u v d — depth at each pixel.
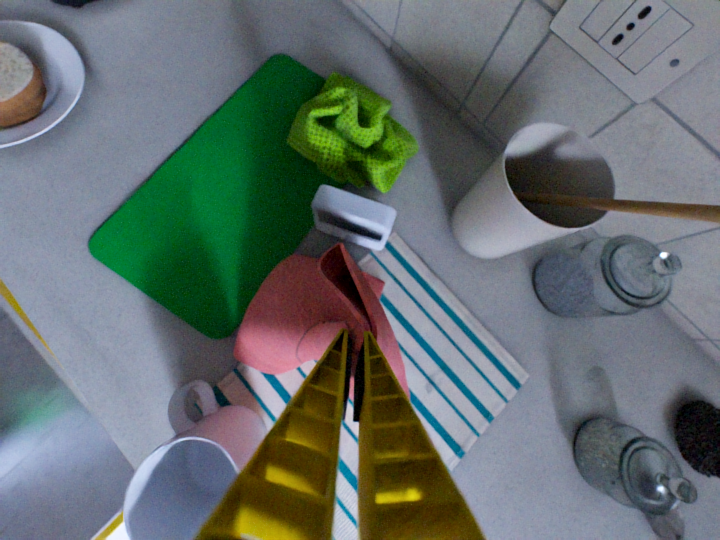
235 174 0.389
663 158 0.297
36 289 0.336
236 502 0.059
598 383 0.373
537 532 0.325
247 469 0.062
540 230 0.276
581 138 0.294
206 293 0.349
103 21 0.433
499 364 0.362
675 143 0.283
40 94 0.367
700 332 0.388
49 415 0.421
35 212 0.357
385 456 0.081
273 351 0.275
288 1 0.477
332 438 0.077
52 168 0.372
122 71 0.416
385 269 0.378
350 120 0.365
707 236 0.312
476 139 0.446
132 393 0.320
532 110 0.365
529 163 0.348
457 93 0.433
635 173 0.325
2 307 0.450
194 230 0.366
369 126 0.378
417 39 0.425
